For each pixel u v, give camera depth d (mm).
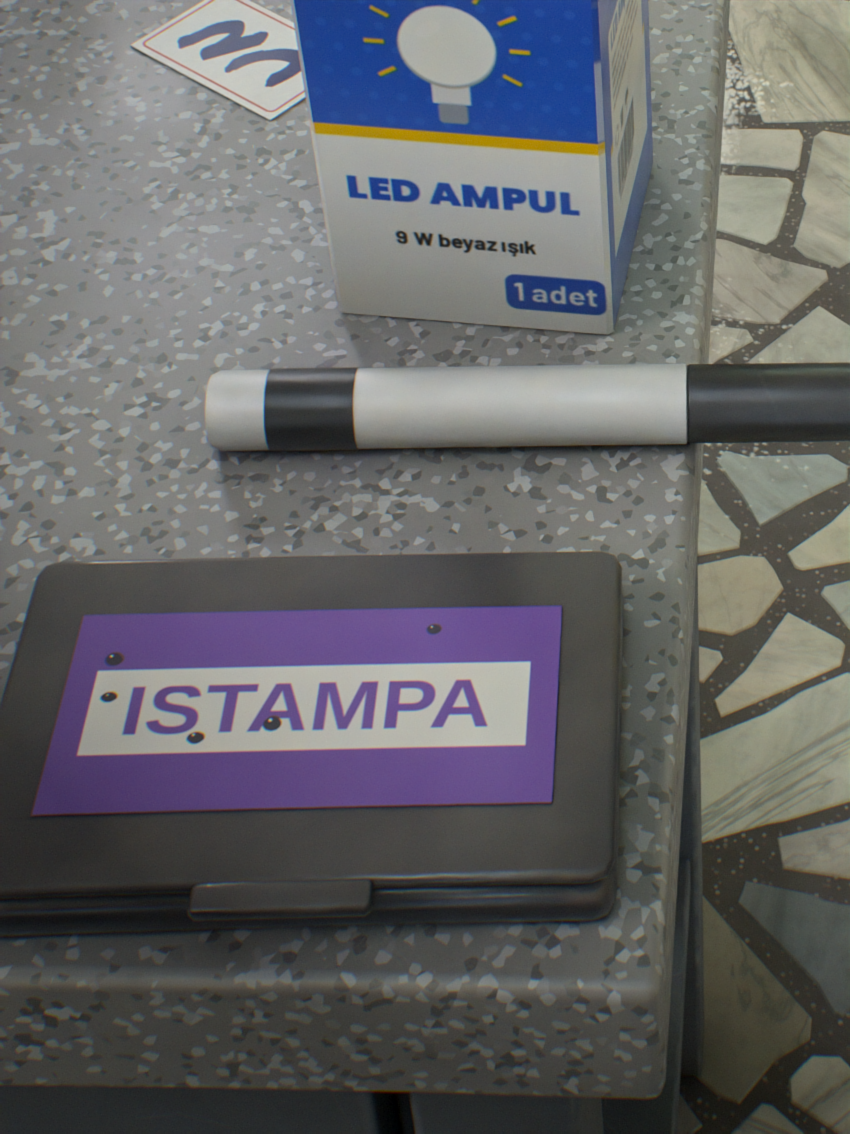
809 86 1929
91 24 599
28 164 556
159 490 477
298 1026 401
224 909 386
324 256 531
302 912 386
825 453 1614
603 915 399
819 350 1690
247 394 475
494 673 421
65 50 590
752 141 1875
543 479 478
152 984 395
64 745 410
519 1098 473
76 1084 415
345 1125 482
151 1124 484
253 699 417
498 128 475
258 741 410
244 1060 408
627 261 524
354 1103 476
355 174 488
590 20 453
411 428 475
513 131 475
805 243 1780
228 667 422
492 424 475
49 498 475
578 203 485
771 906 1344
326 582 437
